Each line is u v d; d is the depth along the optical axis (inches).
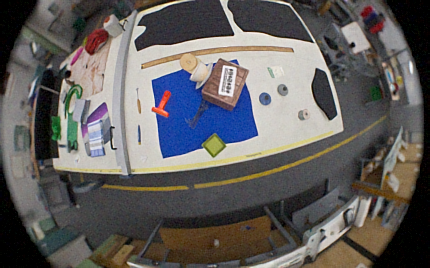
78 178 55.38
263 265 19.21
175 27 25.60
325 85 23.70
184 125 23.70
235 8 26.33
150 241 34.46
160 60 24.82
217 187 55.84
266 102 23.57
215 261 37.79
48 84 22.30
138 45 25.27
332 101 23.31
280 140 23.35
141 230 52.89
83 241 42.99
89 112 24.21
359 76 62.06
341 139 57.06
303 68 24.86
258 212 54.21
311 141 23.24
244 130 23.55
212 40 25.45
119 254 31.73
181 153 23.24
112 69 25.18
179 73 24.67
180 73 24.67
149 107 24.10
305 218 41.06
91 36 20.61
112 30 22.80
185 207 54.85
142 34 25.63
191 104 24.05
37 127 17.21
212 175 56.40
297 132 23.46
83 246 38.81
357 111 58.80
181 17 25.98
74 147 23.03
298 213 41.99
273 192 55.18
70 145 23.13
